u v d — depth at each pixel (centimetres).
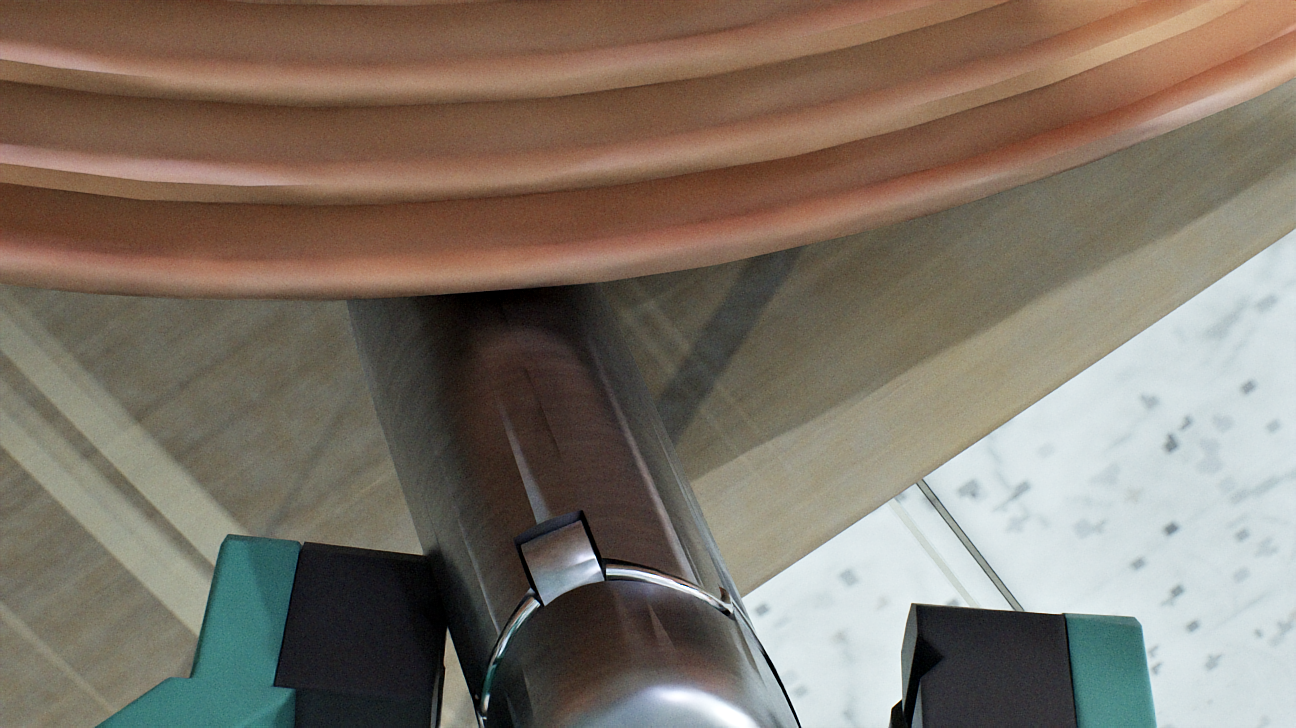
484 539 20.1
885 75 21.5
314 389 24.1
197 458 24.2
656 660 18.8
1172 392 138.2
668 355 24.8
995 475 138.2
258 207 20.9
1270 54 22.0
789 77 21.4
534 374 21.0
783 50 21.0
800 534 26.0
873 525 138.1
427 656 20.4
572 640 19.0
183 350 23.7
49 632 24.7
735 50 21.0
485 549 20.0
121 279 20.8
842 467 25.8
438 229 21.4
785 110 21.5
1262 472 141.9
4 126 20.2
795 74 21.4
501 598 19.6
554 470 20.2
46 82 19.9
